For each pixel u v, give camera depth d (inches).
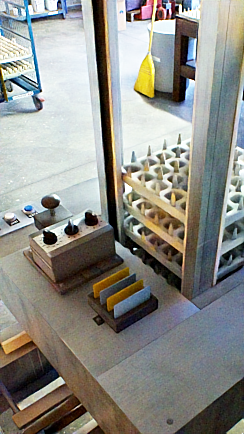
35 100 162.69
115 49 32.97
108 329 34.69
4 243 42.54
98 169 40.57
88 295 35.81
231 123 28.35
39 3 255.26
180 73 164.83
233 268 41.02
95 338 34.01
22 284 38.36
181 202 36.91
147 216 40.72
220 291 38.16
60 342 34.69
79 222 39.13
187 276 36.55
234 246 38.76
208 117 26.70
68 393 44.41
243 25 24.44
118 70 35.97
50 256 35.71
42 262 37.76
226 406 32.59
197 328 34.85
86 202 47.91
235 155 41.99
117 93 35.17
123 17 245.43
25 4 141.94
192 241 33.77
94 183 50.83
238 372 31.82
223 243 37.87
